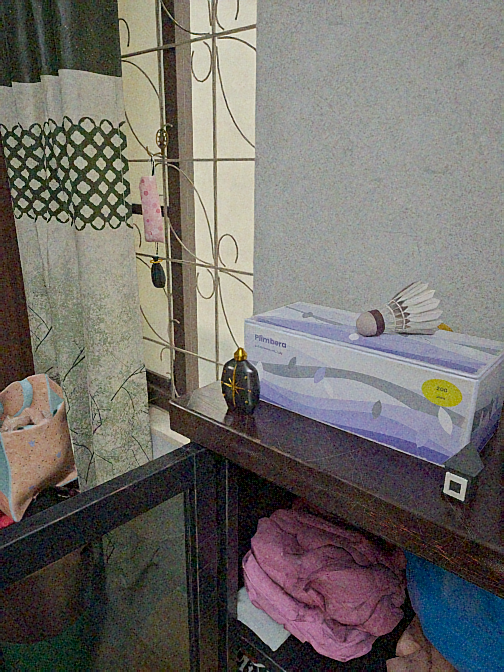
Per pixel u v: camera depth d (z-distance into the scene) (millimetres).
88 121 1129
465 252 765
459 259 773
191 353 1385
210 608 676
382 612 675
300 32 861
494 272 744
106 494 508
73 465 1593
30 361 1694
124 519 530
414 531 423
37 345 1572
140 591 1751
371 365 505
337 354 528
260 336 593
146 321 1492
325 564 715
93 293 1230
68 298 1349
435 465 485
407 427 495
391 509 433
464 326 792
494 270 744
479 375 442
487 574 388
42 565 470
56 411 1470
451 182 755
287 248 986
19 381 1540
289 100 906
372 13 774
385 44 772
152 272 1338
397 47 761
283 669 680
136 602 1792
